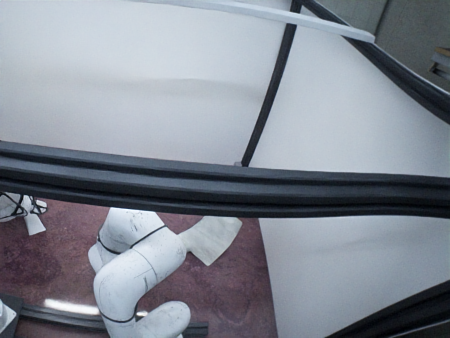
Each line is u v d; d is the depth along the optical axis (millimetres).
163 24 1066
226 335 753
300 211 218
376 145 519
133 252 491
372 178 216
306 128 862
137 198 233
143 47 1124
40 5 1082
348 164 617
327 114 746
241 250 1013
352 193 204
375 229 475
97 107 1298
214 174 230
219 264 973
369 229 493
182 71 1156
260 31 1022
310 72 859
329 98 741
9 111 1371
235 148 1324
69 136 1405
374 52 511
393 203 212
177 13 1036
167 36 1088
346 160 629
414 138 415
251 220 1123
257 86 1143
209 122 1267
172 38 1090
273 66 1087
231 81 1149
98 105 1292
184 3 582
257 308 817
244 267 954
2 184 240
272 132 1122
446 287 319
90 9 1070
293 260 786
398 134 455
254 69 1107
